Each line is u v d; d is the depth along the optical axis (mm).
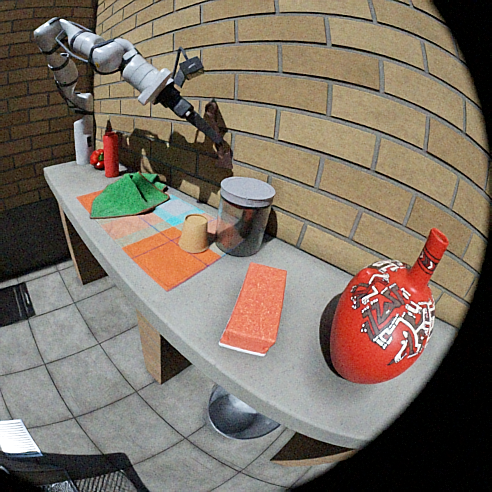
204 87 544
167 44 596
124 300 1068
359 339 106
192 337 257
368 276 154
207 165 609
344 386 115
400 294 97
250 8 355
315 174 374
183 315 296
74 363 668
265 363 201
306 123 363
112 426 406
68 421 380
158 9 572
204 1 439
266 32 355
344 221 334
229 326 229
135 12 667
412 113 163
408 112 171
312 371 165
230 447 298
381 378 54
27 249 1140
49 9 748
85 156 972
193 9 474
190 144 642
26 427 267
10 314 823
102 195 671
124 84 843
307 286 323
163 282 361
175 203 642
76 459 199
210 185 619
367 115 251
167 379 631
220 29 441
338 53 253
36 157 1042
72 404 467
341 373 116
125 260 413
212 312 299
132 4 665
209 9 439
